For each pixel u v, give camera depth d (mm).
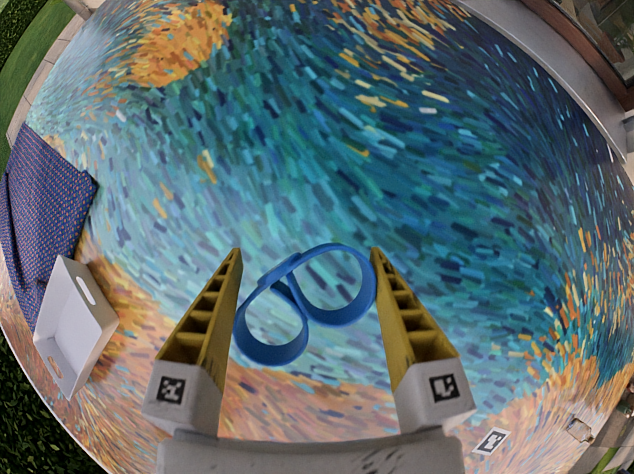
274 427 327
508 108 323
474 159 325
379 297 128
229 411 330
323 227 331
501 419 313
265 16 341
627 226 305
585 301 310
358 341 326
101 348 323
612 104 347
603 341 303
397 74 331
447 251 324
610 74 299
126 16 358
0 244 367
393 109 330
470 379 318
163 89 345
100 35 361
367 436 322
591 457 1031
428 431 70
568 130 317
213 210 336
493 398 315
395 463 54
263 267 332
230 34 343
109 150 347
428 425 68
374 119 331
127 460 337
